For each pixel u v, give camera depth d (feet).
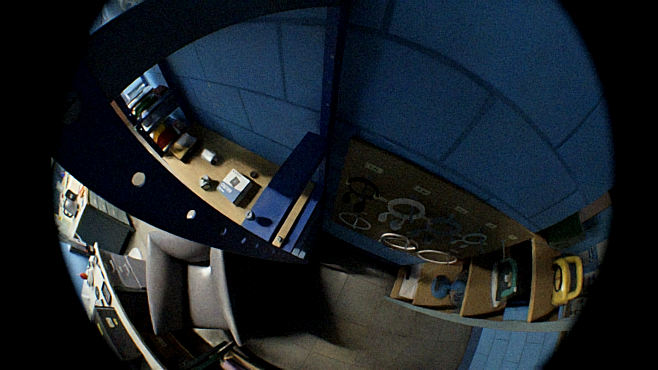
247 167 1.977
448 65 0.582
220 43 0.964
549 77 0.261
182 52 1.168
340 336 3.288
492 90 0.531
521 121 0.515
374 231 2.573
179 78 1.655
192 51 1.119
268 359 2.621
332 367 2.699
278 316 3.438
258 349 2.755
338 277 4.244
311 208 1.824
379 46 0.673
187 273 2.428
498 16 0.269
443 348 2.859
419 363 2.658
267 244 0.831
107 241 2.044
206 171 1.872
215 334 2.687
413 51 0.617
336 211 2.577
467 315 1.359
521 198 0.811
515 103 0.483
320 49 0.808
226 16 0.173
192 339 2.315
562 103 0.264
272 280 3.981
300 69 0.970
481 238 1.215
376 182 1.511
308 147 1.225
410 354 2.893
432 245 2.082
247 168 1.969
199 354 2.081
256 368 2.031
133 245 3.213
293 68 0.981
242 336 1.600
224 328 2.083
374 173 1.422
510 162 0.713
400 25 0.544
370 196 1.599
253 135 1.971
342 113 1.134
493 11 0.268
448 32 0.462
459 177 1.057
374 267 4.467
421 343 3.080
